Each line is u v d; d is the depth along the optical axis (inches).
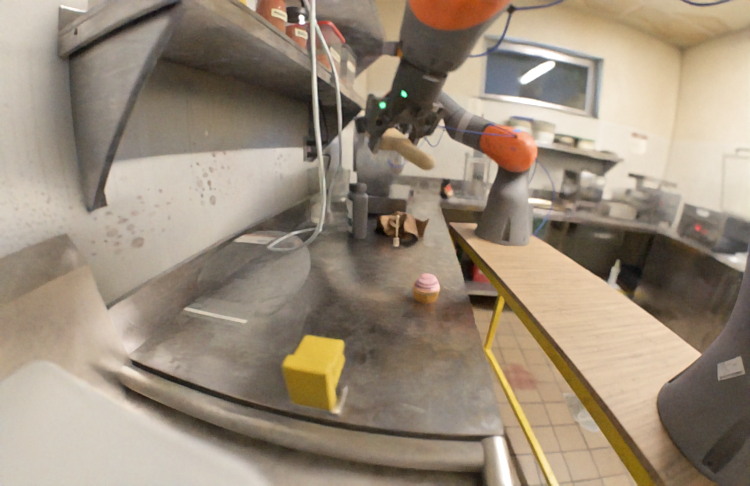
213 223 24.57
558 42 70.41
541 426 45.23
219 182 24.69
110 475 3.45
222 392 13.31
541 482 34.50
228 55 16.44
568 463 36.91
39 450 3.09
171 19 7.59
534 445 36.90
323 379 11.80
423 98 13.73
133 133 14.04
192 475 4.11
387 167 48.26
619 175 84.25
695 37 50.40
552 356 18.74
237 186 27.84
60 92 8.31
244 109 26.52
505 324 78.90
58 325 8.80
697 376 9.75
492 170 91.18
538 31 70.13
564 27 67.84
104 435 4.21
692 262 50.30
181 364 14.60
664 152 77.23
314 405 12.73
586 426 43.54
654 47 63.02
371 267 30.51
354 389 14.72
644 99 71.66
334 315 21.57
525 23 69.76
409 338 19.35
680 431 9.09
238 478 4.30
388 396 14.37
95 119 9.40
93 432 4.15
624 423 11.11
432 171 94.02
